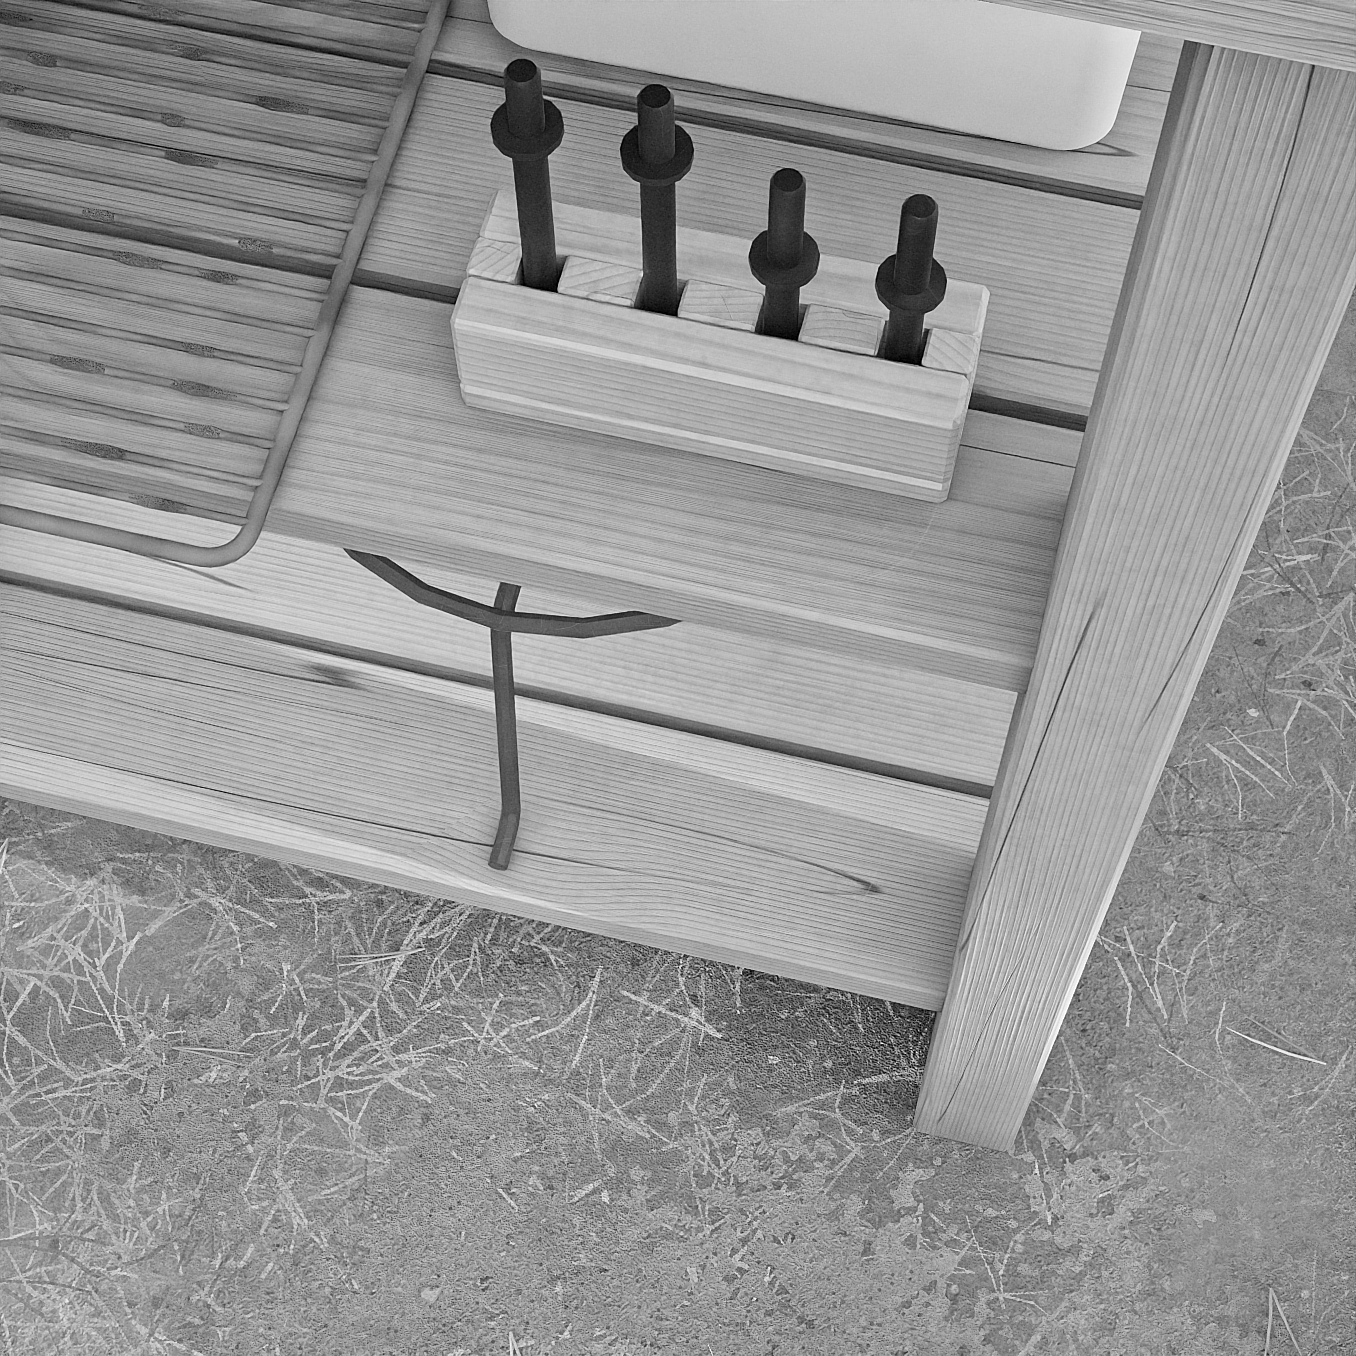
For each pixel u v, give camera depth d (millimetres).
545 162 717
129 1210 1161
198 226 830
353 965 1210
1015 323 812
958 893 1050
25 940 1216
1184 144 523
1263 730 1256
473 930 1216
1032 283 818
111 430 798
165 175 839
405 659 1102
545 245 749
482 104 850
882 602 770
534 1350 1131
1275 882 1223
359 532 790
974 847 1059
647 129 687
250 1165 1169
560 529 782
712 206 832
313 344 802
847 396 746
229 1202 1162
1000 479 788
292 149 843
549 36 845
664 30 827
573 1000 1201
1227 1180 1162
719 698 1088
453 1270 1147
